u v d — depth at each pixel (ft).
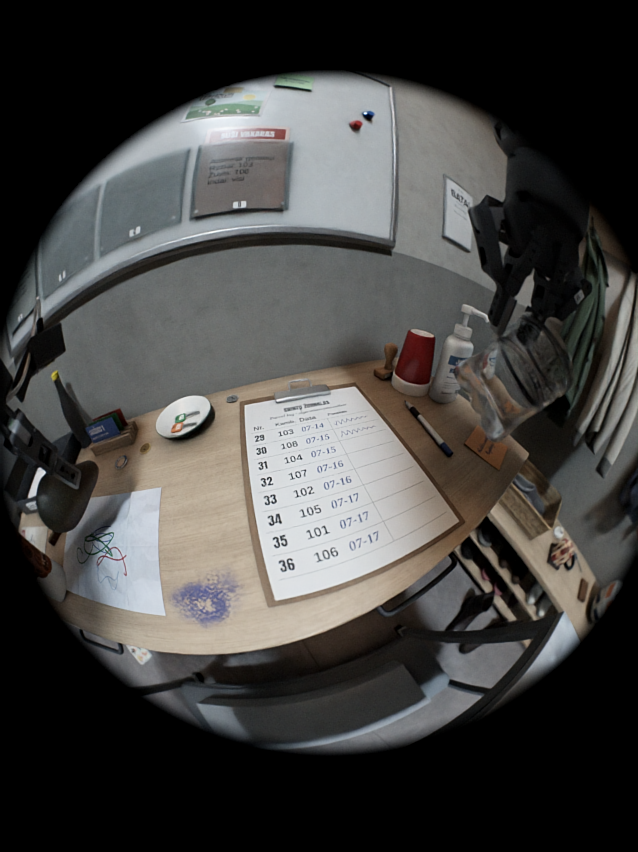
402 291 1.435
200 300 0.900
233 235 0.727
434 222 1.102
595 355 0.875
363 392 1.288
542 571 1.054
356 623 2.007
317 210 0.813
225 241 0.762
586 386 1.130
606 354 0.629
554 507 1.508
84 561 0.232
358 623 2.006
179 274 0.746
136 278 0.605
